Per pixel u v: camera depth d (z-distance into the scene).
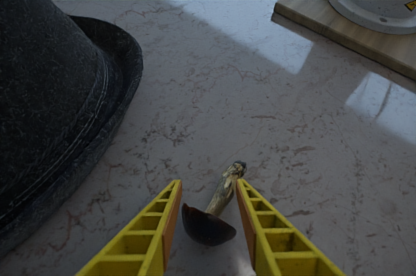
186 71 0.236
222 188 0.154
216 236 0.132
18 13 0.135
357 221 0.172
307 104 0.227
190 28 0.271
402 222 0.175
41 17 0.148
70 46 0.168
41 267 0.142
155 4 0.290
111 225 0.157
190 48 0.254
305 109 0.223
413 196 0.186
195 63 0.243
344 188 0.185
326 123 0.217
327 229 0.168
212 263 0.151
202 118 0.208
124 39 0.228
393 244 0.166
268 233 0.093
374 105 0.234
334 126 0.216
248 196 0.139
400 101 0.240
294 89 0.236
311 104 0.227
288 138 0.205
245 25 0.283
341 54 0.271
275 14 0.301
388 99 0.240
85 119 0.177
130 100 0.181
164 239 0.094
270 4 0.312
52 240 0.150
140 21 0.270
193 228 0.133
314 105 0.227
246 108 0.218
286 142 0.203
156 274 0.084
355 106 0.231
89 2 0.281
